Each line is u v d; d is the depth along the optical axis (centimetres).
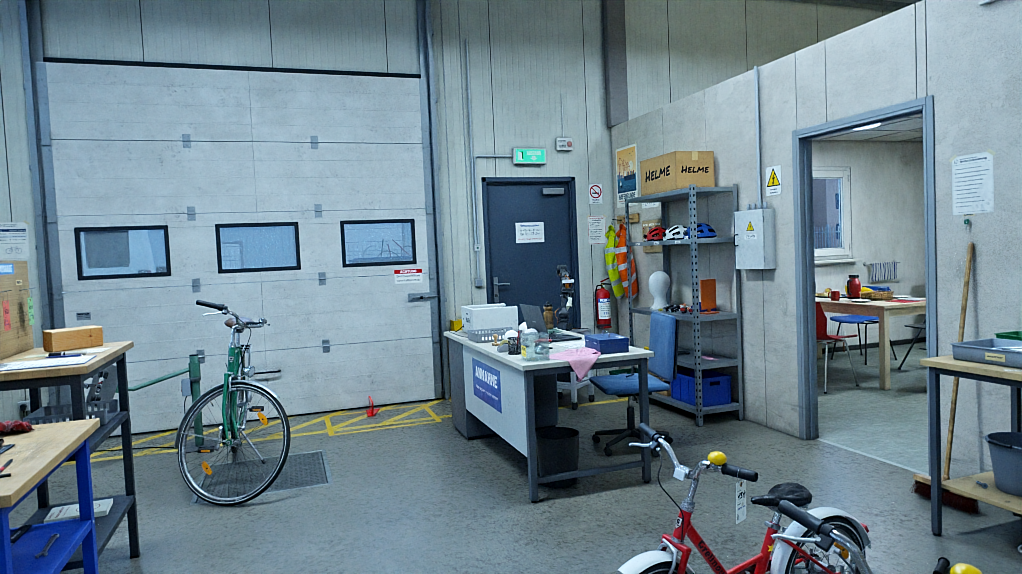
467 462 433.0
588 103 675.5
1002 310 321.1
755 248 469.7
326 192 586.4
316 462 448.0
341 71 591.8
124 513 292.7
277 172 572.6
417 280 614.8
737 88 494.5
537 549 302.4
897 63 367.3
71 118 521.9
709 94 526.5
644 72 695.3
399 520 342.7
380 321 605.0
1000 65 315.6
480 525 331.9
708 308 509.8
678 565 209.0
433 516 346.0
